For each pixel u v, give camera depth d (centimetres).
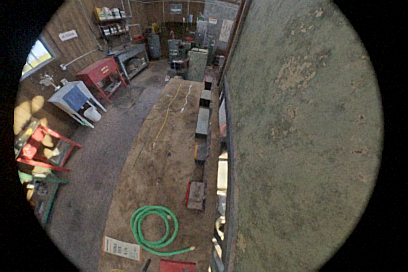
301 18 10.0
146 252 24.9
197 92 95.2
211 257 26.9
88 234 50.7
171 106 78.8
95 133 133.0
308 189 10.0
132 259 21.0
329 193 6.5
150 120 69.0
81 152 108.1
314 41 9.2
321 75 9.6
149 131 63.7
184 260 25.3
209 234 34.4
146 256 23.6
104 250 19.0
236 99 55.5
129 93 202.2
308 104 12.9
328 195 6.5
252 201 23.8
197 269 22.9
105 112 162.6
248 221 21.7
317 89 10.8
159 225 34.3
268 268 8.0
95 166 103.9
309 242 5.5
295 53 14.7
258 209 20.1
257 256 12.2
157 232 32.0
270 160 21.9
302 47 12.4
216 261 22.8
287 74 18.2
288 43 16.1
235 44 61.3
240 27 49.1
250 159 31.7
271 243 11.4
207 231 35.3
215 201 44.8
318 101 10.7
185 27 256.4
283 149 18.3
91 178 92.9
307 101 13.1
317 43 8.7
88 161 104.4
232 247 20.6
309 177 10.6
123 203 36.5
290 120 17.4
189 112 78.2
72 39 67.4
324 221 5.4
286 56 17.7
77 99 92.7
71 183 77.7
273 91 24.0
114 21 126.2
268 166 22.1
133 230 28.9
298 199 11.1
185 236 32.9
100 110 163.6
